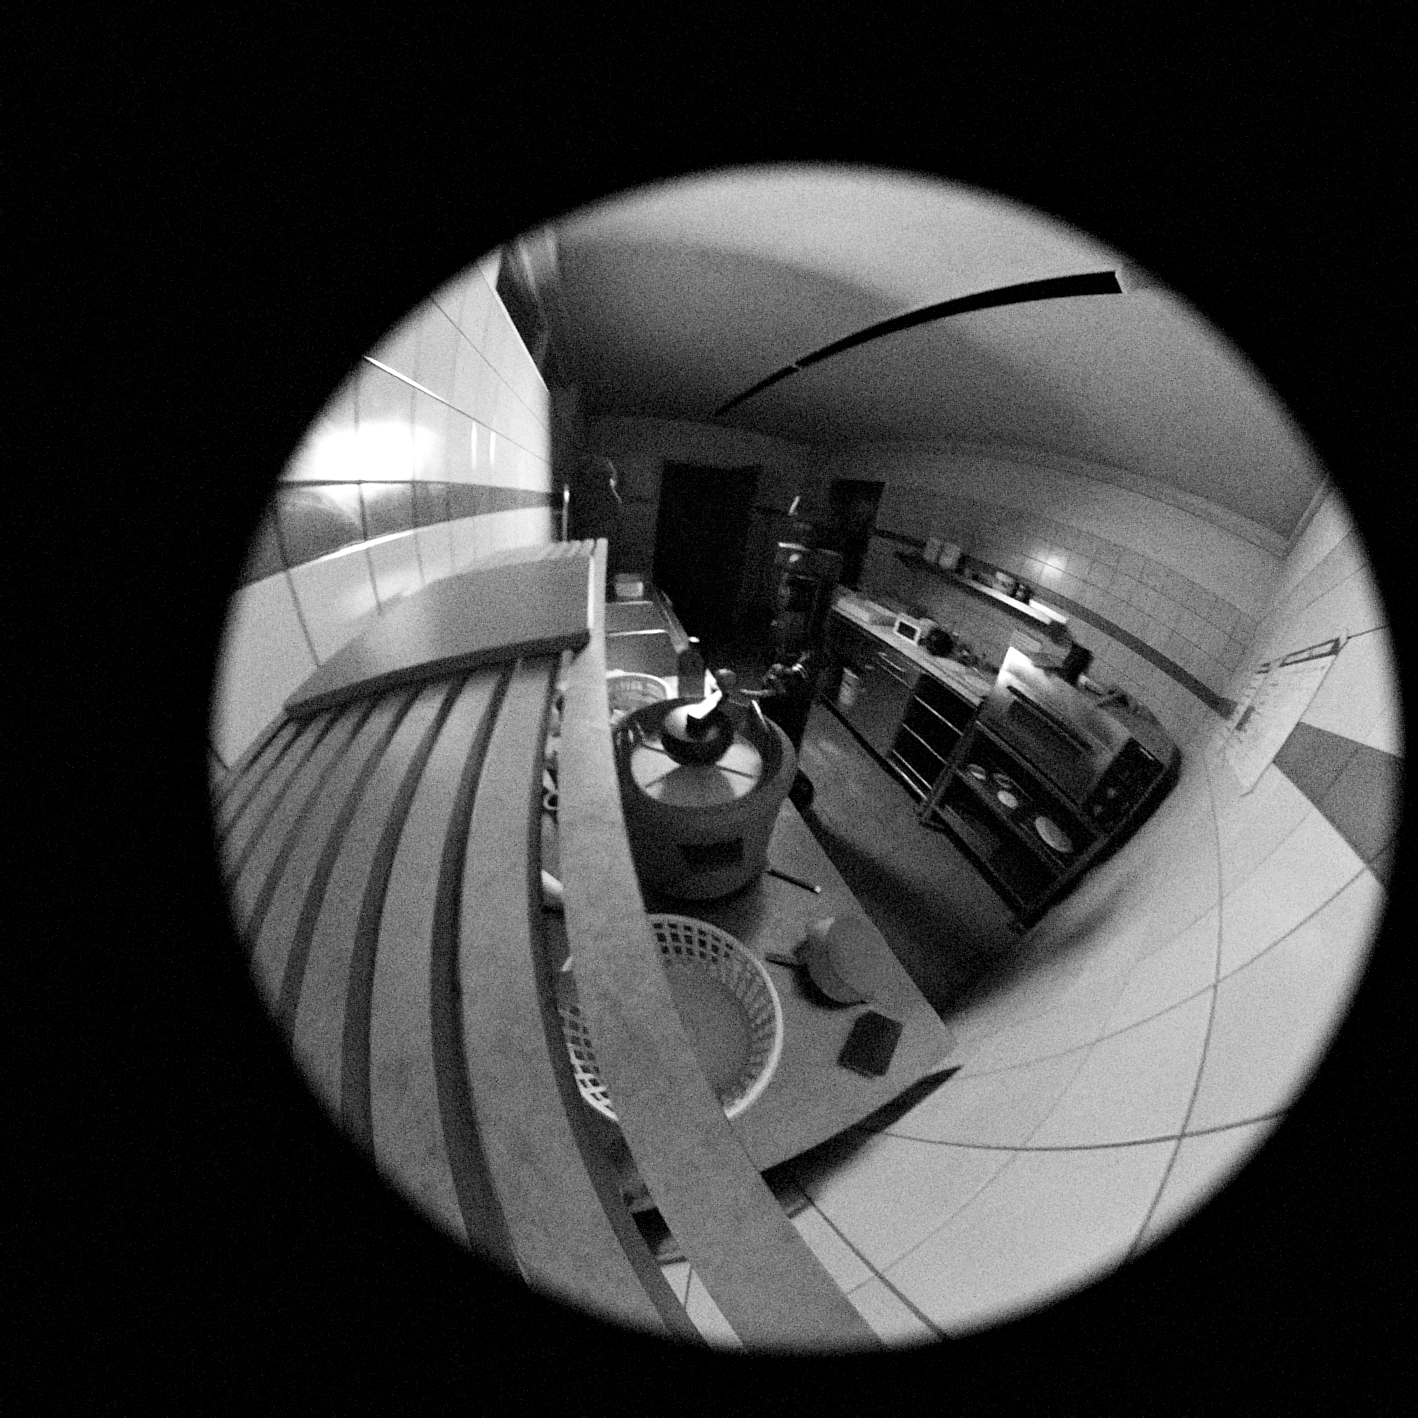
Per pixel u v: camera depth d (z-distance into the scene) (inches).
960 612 92.25
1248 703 17.75
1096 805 45.10
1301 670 7.89
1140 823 43.29
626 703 37.26
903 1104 15.98
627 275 14.41
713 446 112.62
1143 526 42.20
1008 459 62.32
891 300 20.67
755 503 113.71
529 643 7.06
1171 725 48.42
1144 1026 6.44
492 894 2.97
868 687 94.51
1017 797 69.77
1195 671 41.60
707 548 228.08
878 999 19.89
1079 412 30.61
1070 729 46.30
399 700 4.81
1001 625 81.88
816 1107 13.76
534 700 5.96
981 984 44.89
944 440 76.21
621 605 71.63
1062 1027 11.92
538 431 28.40
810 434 107.63
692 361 45.95
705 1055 15.09
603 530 98.67
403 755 3.85
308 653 3.96
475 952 2.39
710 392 67.29
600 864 3.79
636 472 106.01
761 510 143.84
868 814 84.78
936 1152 8.04
